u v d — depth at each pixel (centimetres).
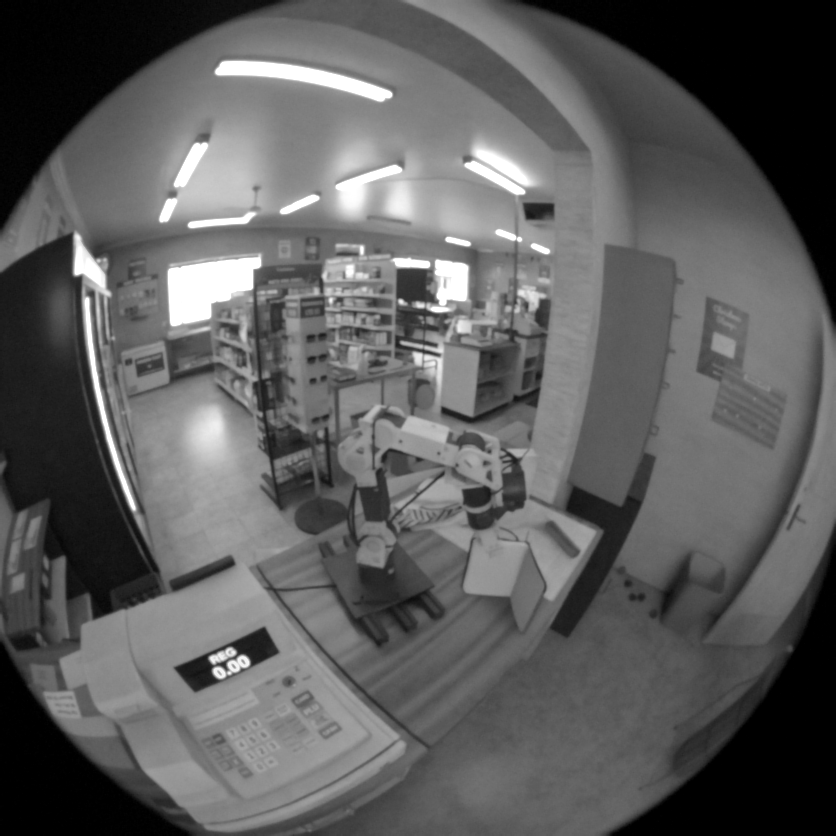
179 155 173.7
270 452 225.1
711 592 106.1
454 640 64.0
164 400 466.1
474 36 20.9
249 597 39.7
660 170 92.6
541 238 710.0
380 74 114.1
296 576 79.4
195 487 262.4
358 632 65.7
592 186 64.8
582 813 43.5
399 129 207.1
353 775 28.9
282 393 230.5
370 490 63.7
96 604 103.8
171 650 29.1
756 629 80.3
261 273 178.9
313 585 77.3
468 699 50.3
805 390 63.0
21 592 37.1
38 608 38.6
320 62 92.2
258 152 225.8
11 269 38.1
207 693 31.0
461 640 63.9
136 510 174.6
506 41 24.4
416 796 73.0
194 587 41.1
